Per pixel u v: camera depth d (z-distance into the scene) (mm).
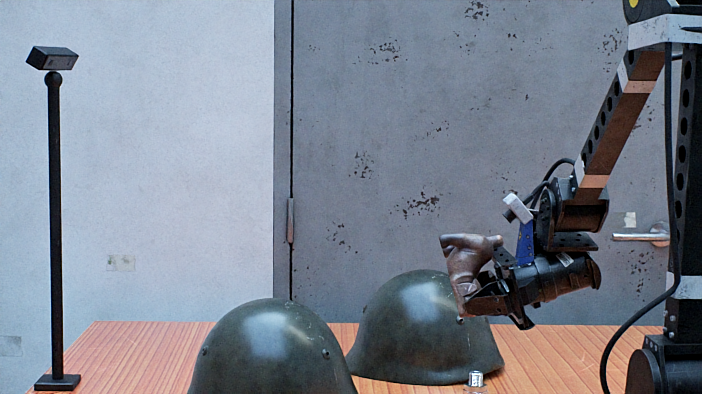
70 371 1965
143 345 2153
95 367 1993
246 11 2404
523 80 2449
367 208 2462
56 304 1853
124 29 2396
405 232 2471
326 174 2450
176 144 2426
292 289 2473
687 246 1162
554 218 1515
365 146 2448
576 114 2462
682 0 1184
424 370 1909
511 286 1535
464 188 2467
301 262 2467
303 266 2468
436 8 2424
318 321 1725
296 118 2434
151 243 2446
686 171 1152
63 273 2443
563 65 2450
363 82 2433
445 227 2474
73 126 2412
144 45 2401
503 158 2465
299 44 2418
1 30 2384
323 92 2431
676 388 1168
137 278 2452
